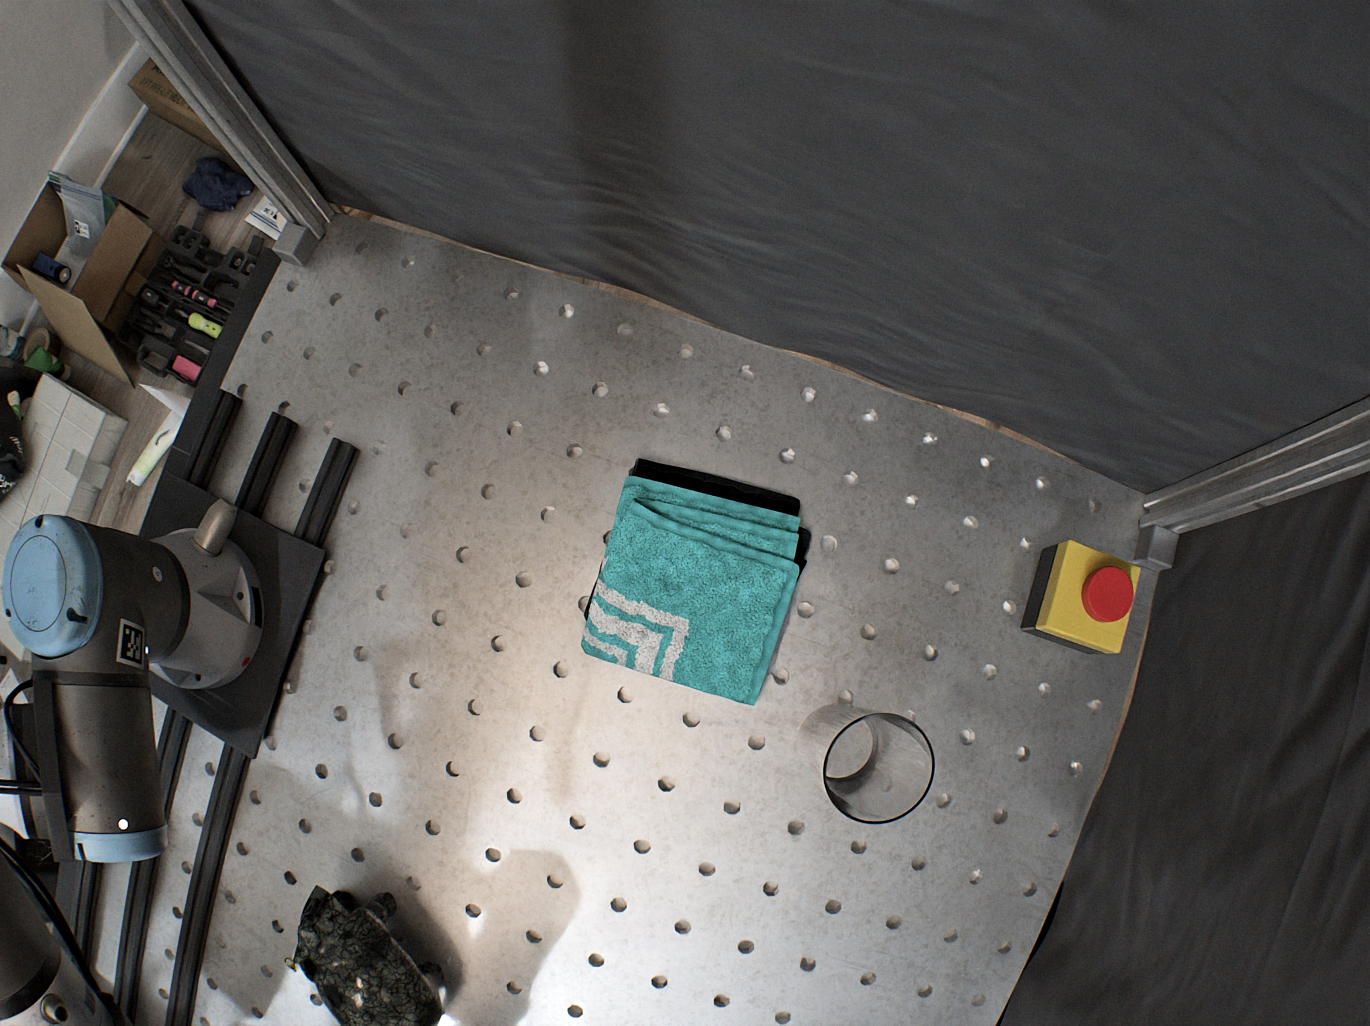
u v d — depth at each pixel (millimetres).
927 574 606
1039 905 547
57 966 185
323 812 565
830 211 431
